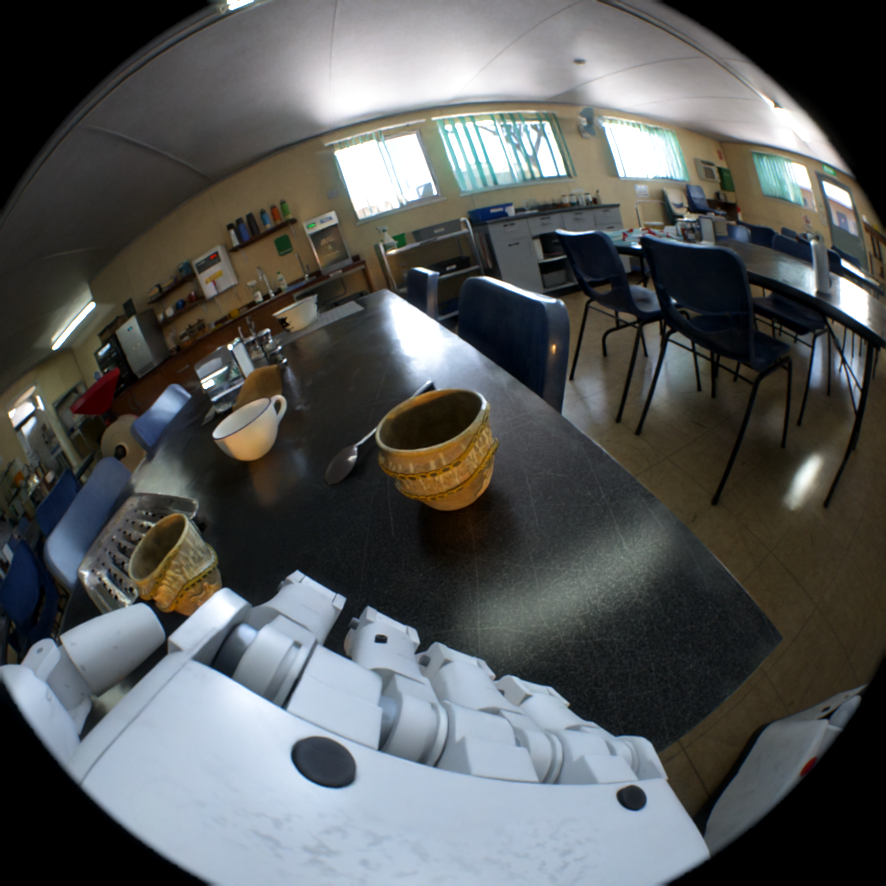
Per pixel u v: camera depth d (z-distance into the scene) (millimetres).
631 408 1541
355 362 736
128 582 332
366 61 1150
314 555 306
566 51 1123
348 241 2975
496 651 193
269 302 2500
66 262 1297
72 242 1135
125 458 1911
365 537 309
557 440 340
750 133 1616
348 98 1689
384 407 511
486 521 285
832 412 931
